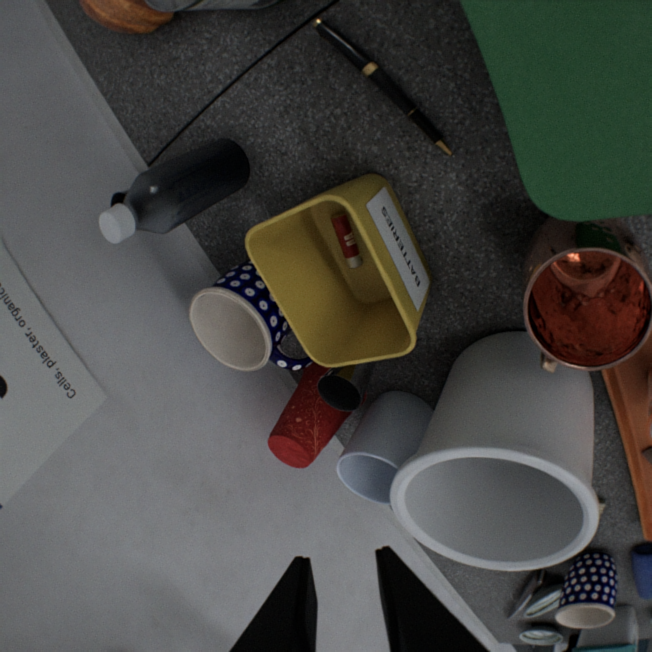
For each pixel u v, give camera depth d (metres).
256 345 0.441
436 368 0.441
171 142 0.427
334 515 0.555
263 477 0.489
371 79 0.295
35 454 0.310
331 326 0.398
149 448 0.397
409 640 0.070
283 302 0.359
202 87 0.366
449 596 0.711
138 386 0.406
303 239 0.386
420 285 0.349
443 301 0.394
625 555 0.471
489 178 0.312
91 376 0.369
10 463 0.290
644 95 0.121
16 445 0.299
